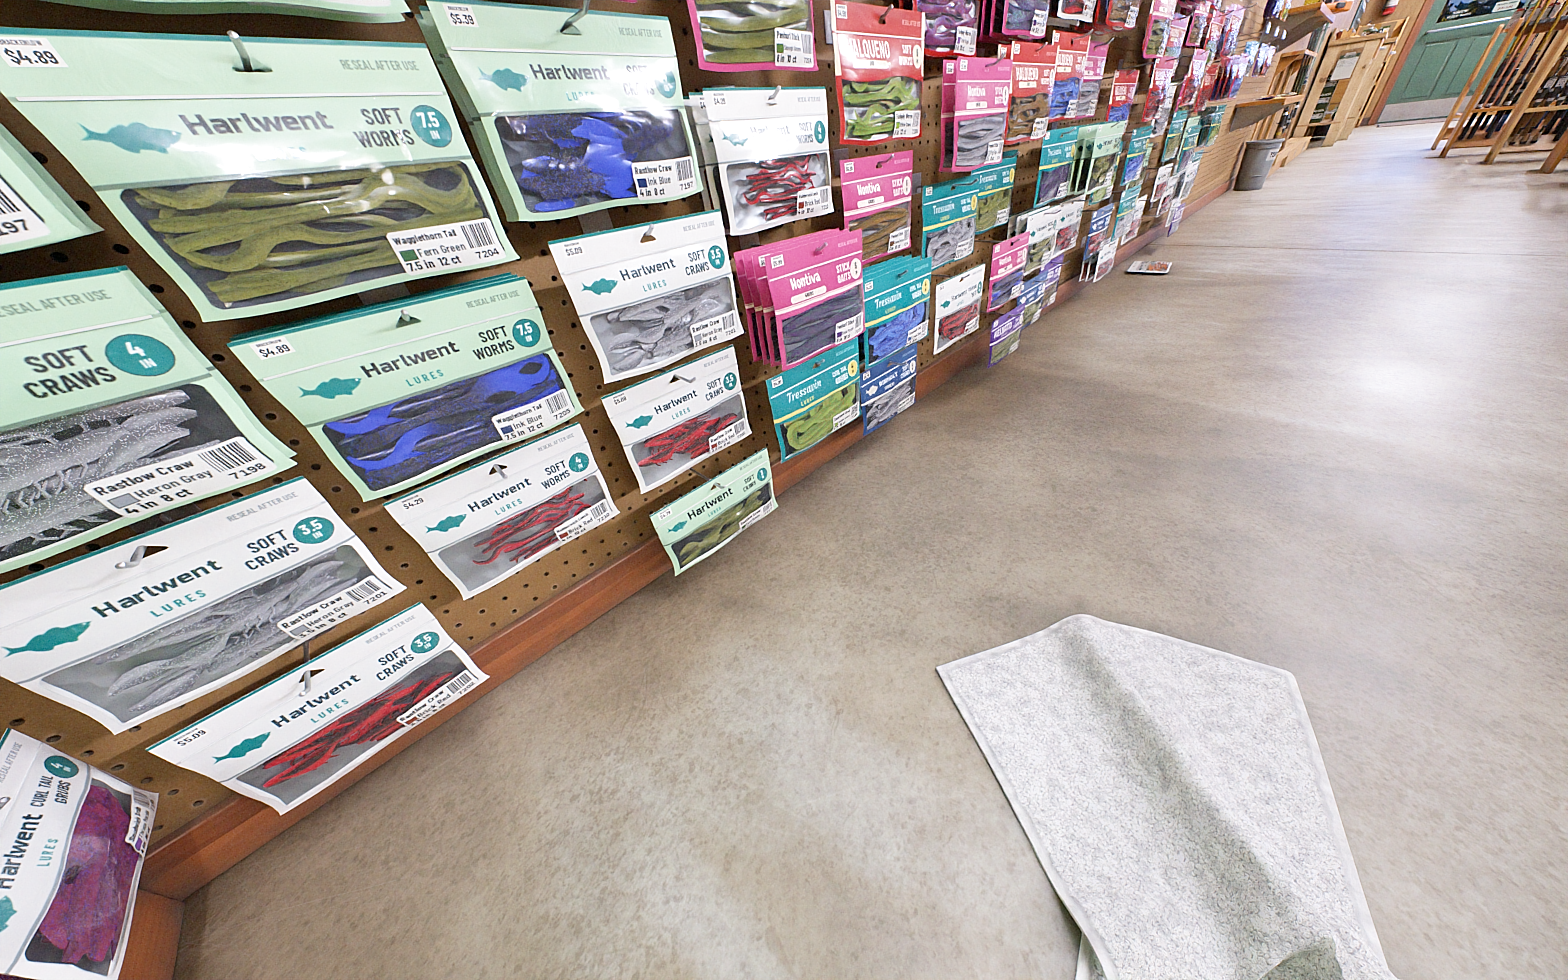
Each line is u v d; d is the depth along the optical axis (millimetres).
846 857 406
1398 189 2598
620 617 654
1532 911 338
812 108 543
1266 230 2133
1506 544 599
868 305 698
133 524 343
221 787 431
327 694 411
